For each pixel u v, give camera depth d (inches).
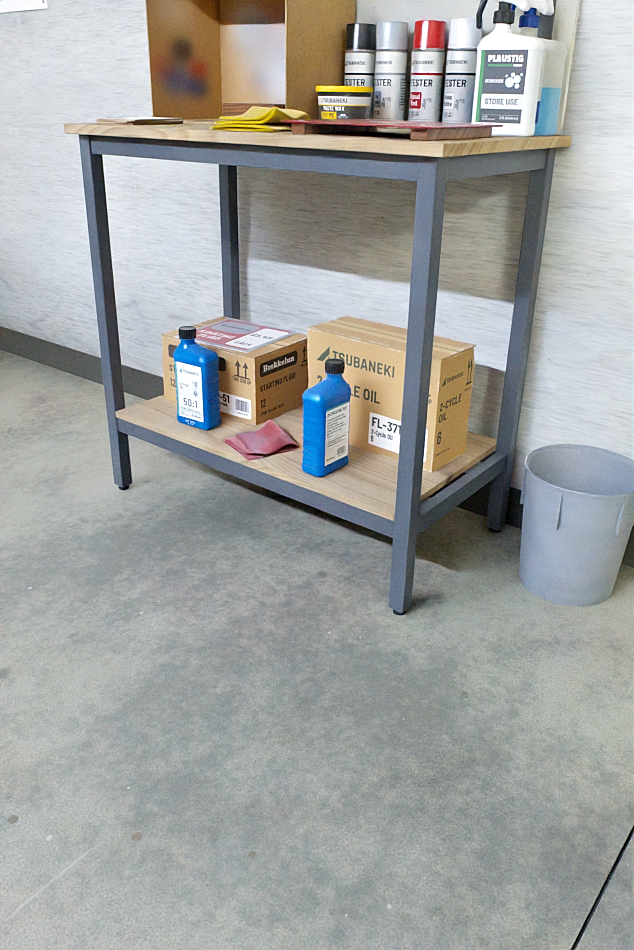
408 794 45.90
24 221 108.02
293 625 60.41
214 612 61.76
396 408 65.10
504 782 46.80
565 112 59.59
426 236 48.99
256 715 51.59
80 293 105.47
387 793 45.94
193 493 79.98
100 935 37.79
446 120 61.07
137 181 91.39
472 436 71.92
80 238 101.55
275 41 71.55
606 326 63.14
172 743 49.22
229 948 37.34
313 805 45.08
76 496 78.98
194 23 72.10
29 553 69.13
